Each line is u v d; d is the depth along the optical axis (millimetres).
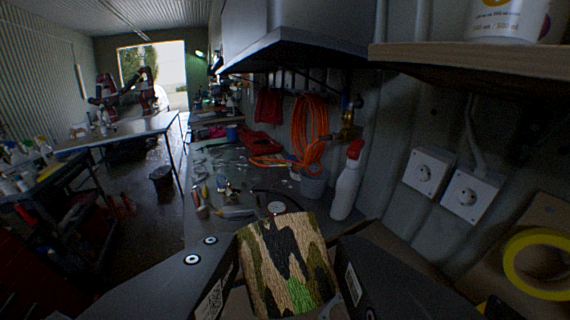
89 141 1214
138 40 4841
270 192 628
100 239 927
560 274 86
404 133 366
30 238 460
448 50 92
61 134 2758
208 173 731
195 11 4213
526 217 135
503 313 105
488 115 186
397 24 289
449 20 193
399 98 350
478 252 212
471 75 96
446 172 269
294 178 704
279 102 900
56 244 496
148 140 3698
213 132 1289
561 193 100
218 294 56
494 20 71
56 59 2389
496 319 103
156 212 1548
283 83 878
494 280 168
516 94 97
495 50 63
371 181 482
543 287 91
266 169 782
